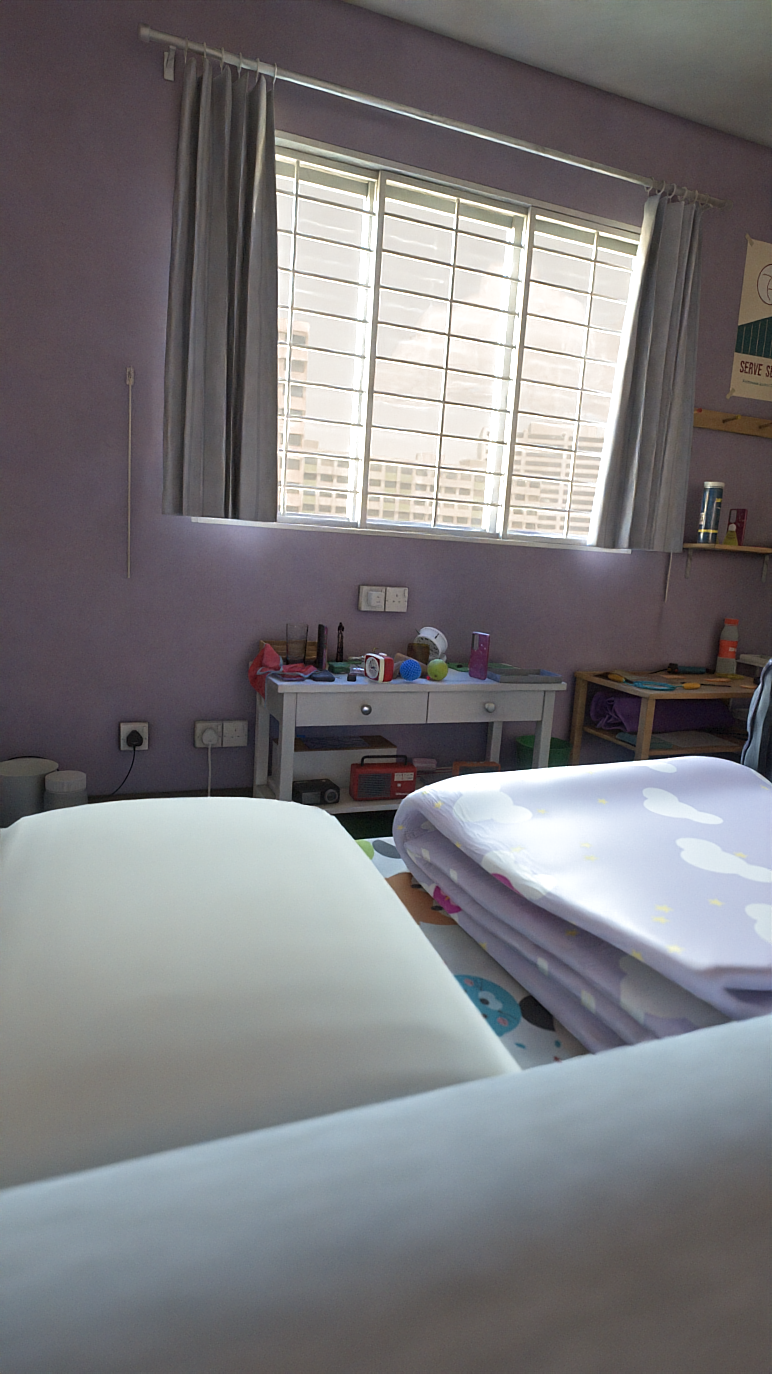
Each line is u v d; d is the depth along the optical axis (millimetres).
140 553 2436
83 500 2348
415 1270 332
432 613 2848
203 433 2376
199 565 2510
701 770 1282
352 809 2425
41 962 591
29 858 783
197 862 754
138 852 770
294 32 2324
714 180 2949
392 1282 326
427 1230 346
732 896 842
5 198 2136
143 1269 315
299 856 802
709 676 3213
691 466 3155
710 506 3060
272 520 2435
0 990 565
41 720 2420
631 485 2910
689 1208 378
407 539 2758
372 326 2600
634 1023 730
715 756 3205
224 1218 340
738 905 820
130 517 2406
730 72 2574
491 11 2360
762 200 3045
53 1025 529
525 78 2608
